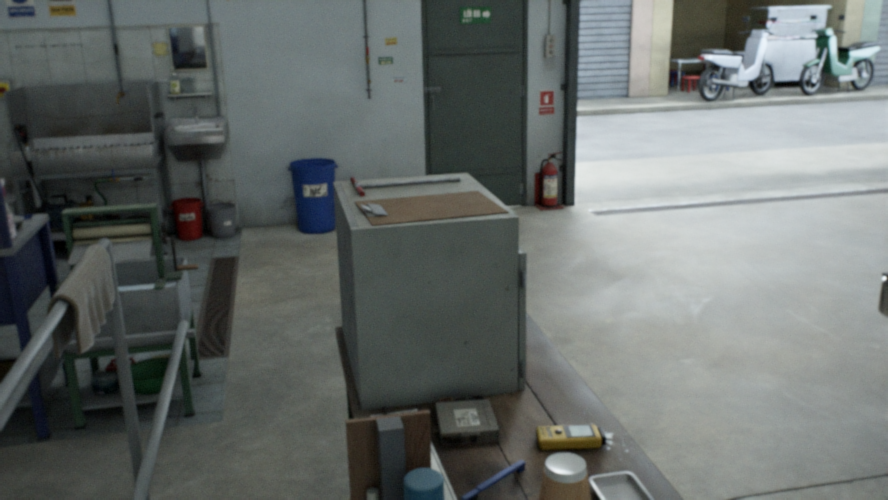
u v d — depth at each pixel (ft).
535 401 6.284
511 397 6.355
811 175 26.505
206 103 20.826
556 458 4.850
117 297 7.153
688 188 25.144
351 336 6.614
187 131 19.730
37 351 4.818
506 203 23.312
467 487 5.203
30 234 11.401
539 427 5.731
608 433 5.801
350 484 4.439
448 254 5.983
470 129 22.470
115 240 11.377
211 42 20.358
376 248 5.856
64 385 13.044
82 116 20.256
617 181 26.302
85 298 5.765
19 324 10.888
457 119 22.314
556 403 6.246
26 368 4.596
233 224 21.074
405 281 5.974
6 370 11.510
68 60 19.880
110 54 20.034
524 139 22.872
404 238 5.878
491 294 6.146
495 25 21.789
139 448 7.593
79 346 5.634
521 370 6.366
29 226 11.636
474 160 22.749
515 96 22.462
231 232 21.070
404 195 6.739
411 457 4.469
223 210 20.701
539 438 5.606
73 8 19.593
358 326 6.000
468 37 21.734
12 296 10.765
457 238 5.961
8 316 10.893
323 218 21.046
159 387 11.968
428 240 5.919
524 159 23.042
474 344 6.238
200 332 15.023
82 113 20.236
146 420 11.886
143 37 20.077
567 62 22.273
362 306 5.962
